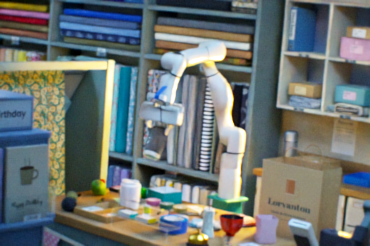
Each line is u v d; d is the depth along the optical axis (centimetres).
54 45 648.3
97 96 448.8
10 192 210.8
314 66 550.8
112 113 620.4
